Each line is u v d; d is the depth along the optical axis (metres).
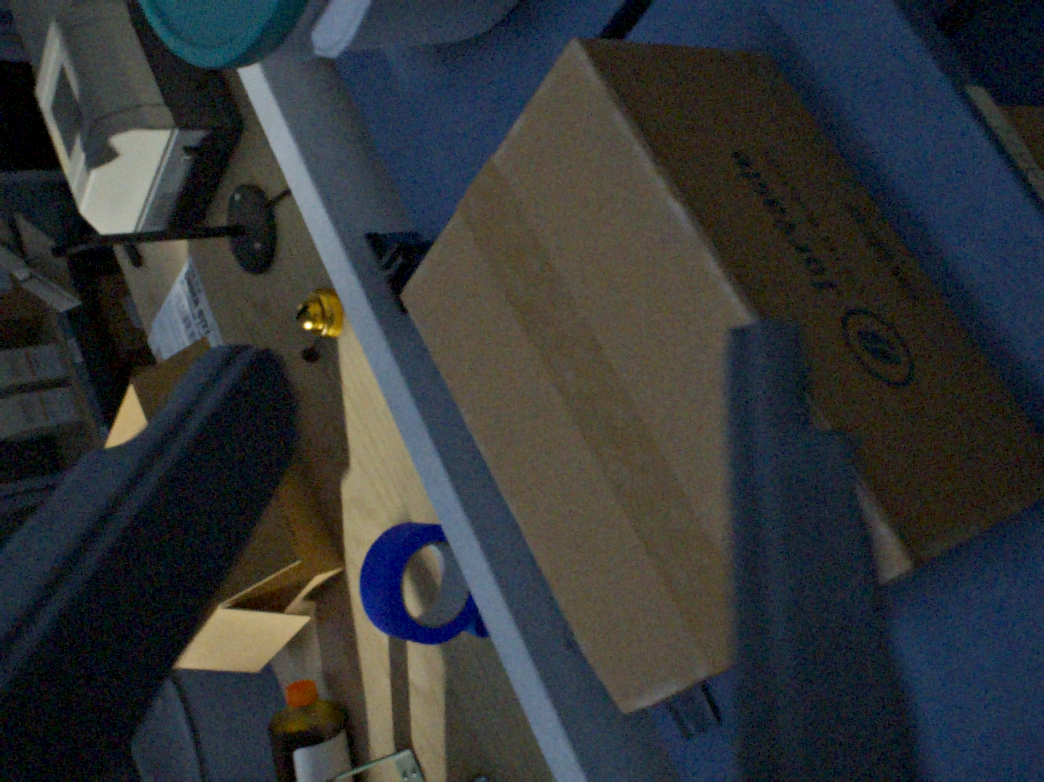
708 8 0.627
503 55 0.775
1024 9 0.862
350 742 1.286
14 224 1.065
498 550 0.816
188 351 1.187
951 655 0.577
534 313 0.555
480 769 1.065
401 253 0.852
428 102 0.856
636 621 0.536
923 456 0.454
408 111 0.880
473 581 0.821
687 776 0.757
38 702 0.112
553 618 0.811
